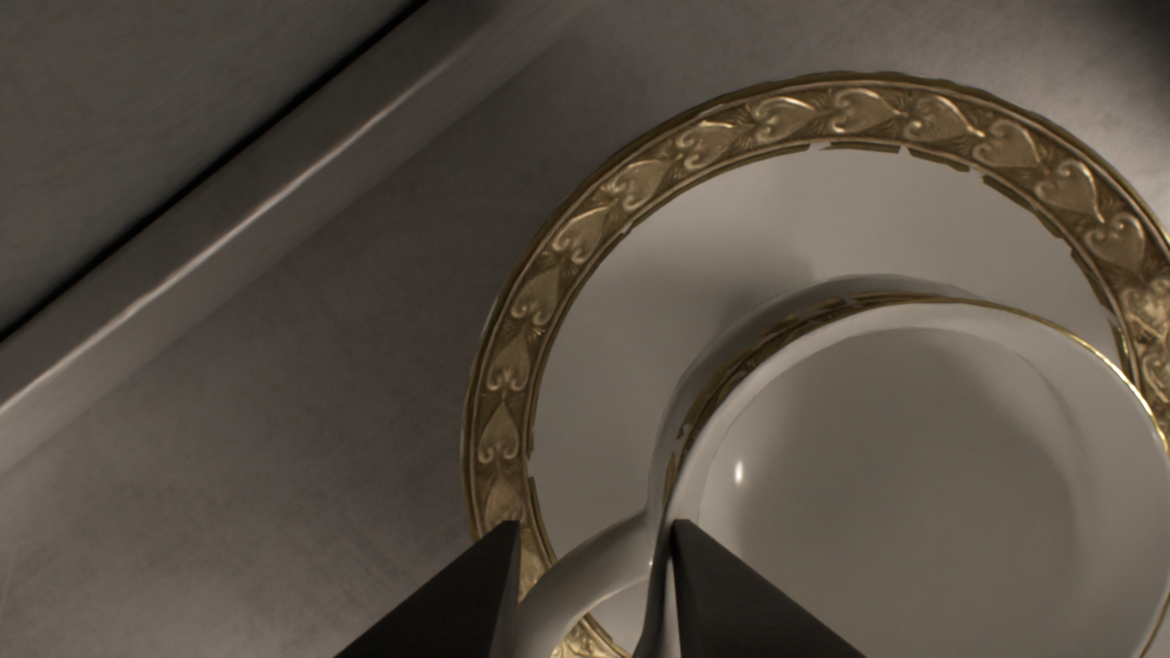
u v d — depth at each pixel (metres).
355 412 0.294
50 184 0.182
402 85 0.222
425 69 0.221
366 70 0.222
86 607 0.306
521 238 0.285
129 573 0.304
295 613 0.303
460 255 0.287
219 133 0.217
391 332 0.291
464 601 0.106
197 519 0.301
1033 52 0.273
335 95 0.223
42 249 0.209
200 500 0.300
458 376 0.291
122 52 0.156
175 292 0.240
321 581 0.302
